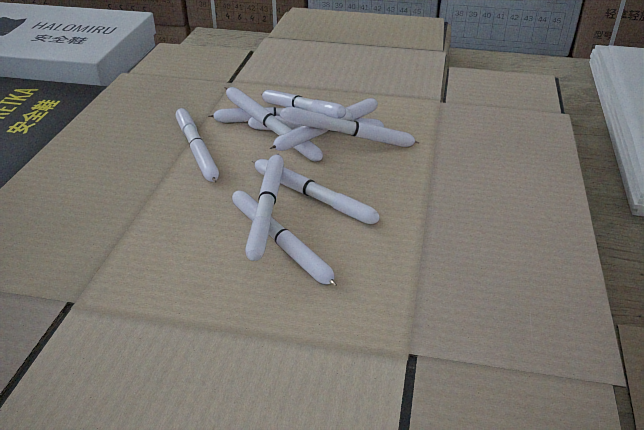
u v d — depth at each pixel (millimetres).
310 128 526
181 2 2159
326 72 671
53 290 412
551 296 408
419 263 433
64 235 456
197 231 460
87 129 576
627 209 553
